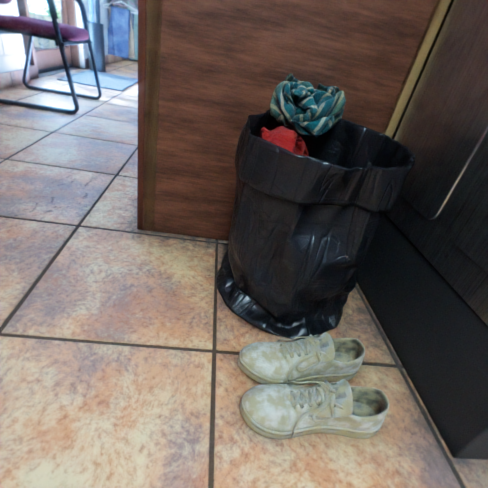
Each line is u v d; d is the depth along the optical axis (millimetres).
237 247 726
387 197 614
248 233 697
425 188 751
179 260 961
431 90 771
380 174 580
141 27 756
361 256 700
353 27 773
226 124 886
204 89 835
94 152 1562
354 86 846
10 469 472
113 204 1171
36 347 642
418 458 591
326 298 807
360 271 1013
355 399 633
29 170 1281
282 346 673
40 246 903
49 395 569
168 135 897
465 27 687
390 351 805
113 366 637
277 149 566
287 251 666
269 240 689
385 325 853
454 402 612
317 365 654
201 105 857
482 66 631
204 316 790
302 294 715
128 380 618
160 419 568
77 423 539
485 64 624
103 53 3551
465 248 619
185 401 603
